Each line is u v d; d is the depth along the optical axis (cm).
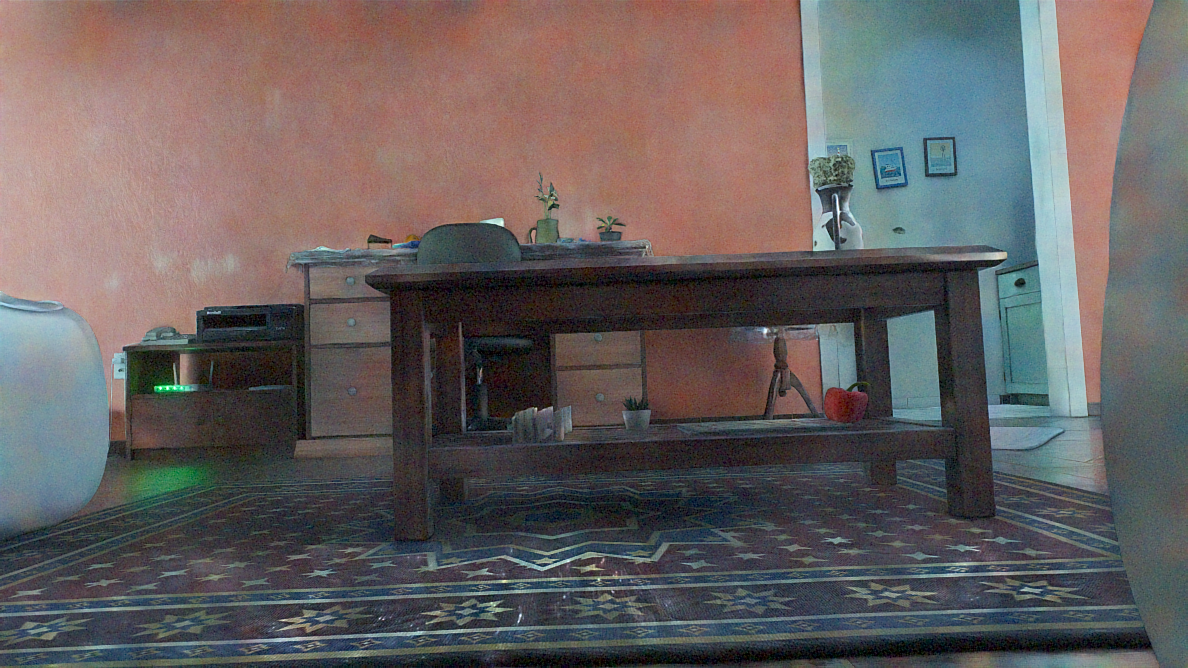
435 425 296.9
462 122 360.6
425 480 123.4
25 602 94.7
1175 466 32.7
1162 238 33.3
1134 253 36.1
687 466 124.6
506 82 362.2
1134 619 71.8
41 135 357.9
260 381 351.5
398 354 124.7
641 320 166.8
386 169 358.7
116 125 358.6
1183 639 33.4
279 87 360.7
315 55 362.0
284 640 75.2
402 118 360.4
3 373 132.0
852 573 92.8
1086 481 161.3
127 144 358.1
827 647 67.4
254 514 156.0
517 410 352.0
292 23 362.9
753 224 359.0
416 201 357.9
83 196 356.2
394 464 123.5
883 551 103.4
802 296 126.9
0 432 129.9
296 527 139.0
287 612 85.6
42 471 137.6
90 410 152.1
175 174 357.4
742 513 135.6
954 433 125.5
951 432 125.4
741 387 353.8
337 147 359.2
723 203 359.5
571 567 101.0
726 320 167.1
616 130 361.2
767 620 75.5
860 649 67.5
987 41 500.4
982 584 86.2
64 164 357.1
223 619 83.9
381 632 76.6
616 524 129.8
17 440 132.7
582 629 74.7
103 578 105.6
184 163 357.8
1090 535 108.7
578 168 359.8
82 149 357.7
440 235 280.9
